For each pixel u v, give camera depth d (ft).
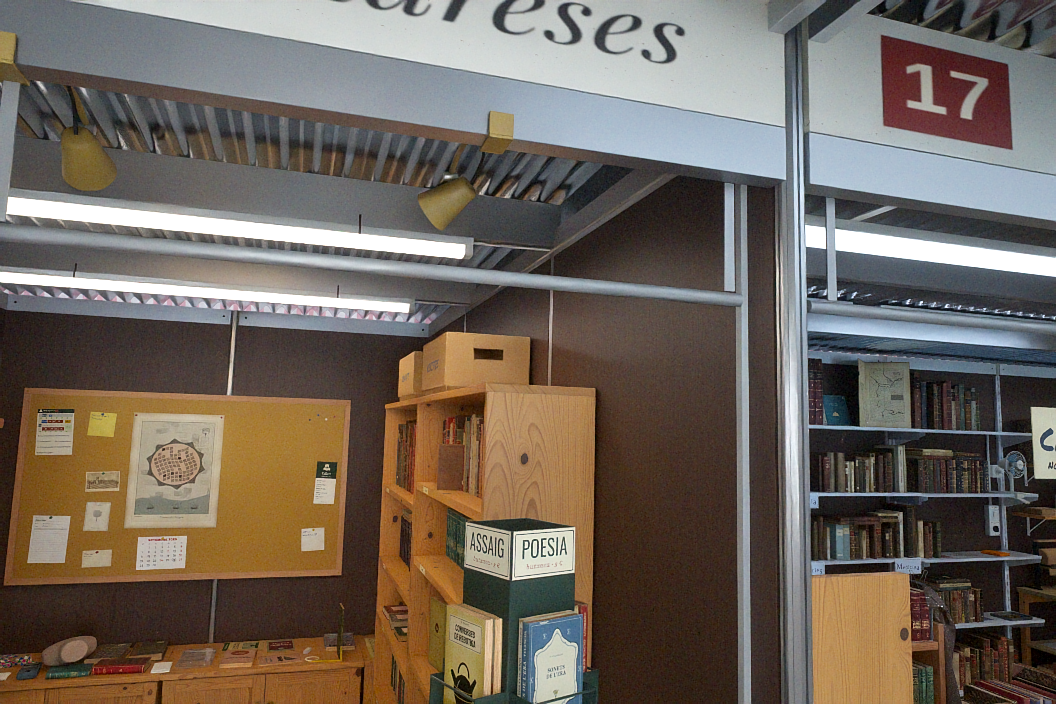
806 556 3.259
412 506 8.108
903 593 3.715
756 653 3.442
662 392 4.484
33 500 10.738
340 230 6.010
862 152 3.593
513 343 6.957
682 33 3.344
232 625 11.418
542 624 3.643
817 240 4.663
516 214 6.527
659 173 4.689
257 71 2.753
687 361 4.218
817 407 14.176
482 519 5.111
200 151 5.869
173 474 11.326
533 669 3.586
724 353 3.856
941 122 3.769
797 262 3.409
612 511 5.074
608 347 5.312
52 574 10.714
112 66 2.602
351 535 12.092
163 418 11.362
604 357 5.370
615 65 3.223
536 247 6.648
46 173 5.430
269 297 8.931
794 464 3.304
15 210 5.348
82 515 10.907
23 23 2.529
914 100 3.728
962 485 15.169
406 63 2.933
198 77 2.686
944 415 15.183
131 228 7.975
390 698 10.012
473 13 3.043
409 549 9.901
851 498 15.162
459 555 7.266
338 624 11.007
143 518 11.141
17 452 10.790
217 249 2.800
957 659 14.664
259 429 11.776
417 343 12.754
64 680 9.505
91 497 10.966
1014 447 16.649
